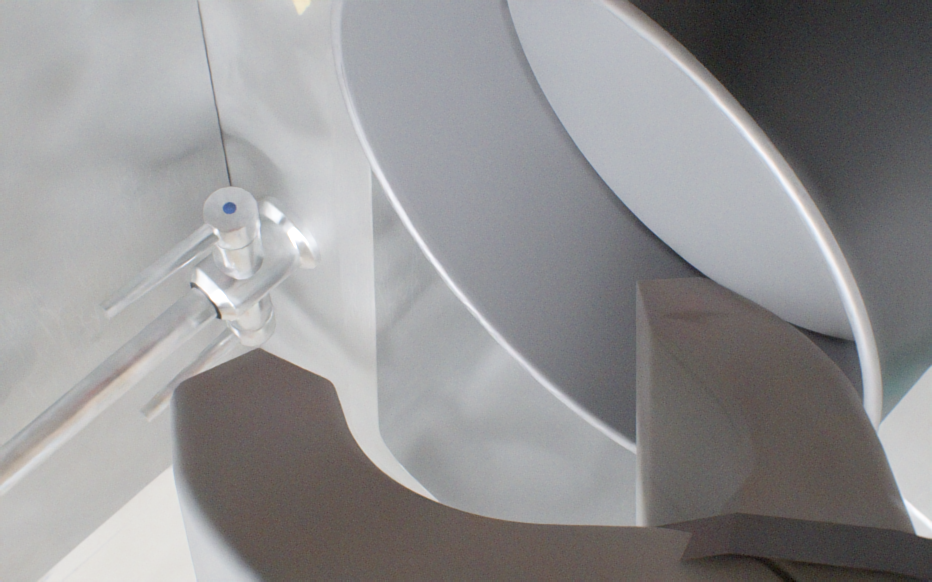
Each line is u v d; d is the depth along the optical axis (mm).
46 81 697
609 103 506
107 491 1069
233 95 804
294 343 1037
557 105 533
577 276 532
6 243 762
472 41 510
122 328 923
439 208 517
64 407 808
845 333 490
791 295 500
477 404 1058
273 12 692
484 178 526
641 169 520
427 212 515
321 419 207
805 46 345
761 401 199
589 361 518
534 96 534
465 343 1028
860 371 473
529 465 1039
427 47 495
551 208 536
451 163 518
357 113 486
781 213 473
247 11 714
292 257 862
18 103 692
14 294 800
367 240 791
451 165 518
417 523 181
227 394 222
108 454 1029
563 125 540
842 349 491
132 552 1203
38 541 1034
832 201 342
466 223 523
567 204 539
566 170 541
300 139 773
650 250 541
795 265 486
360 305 870
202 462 201
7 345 829
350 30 458
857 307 344
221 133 860
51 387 902
